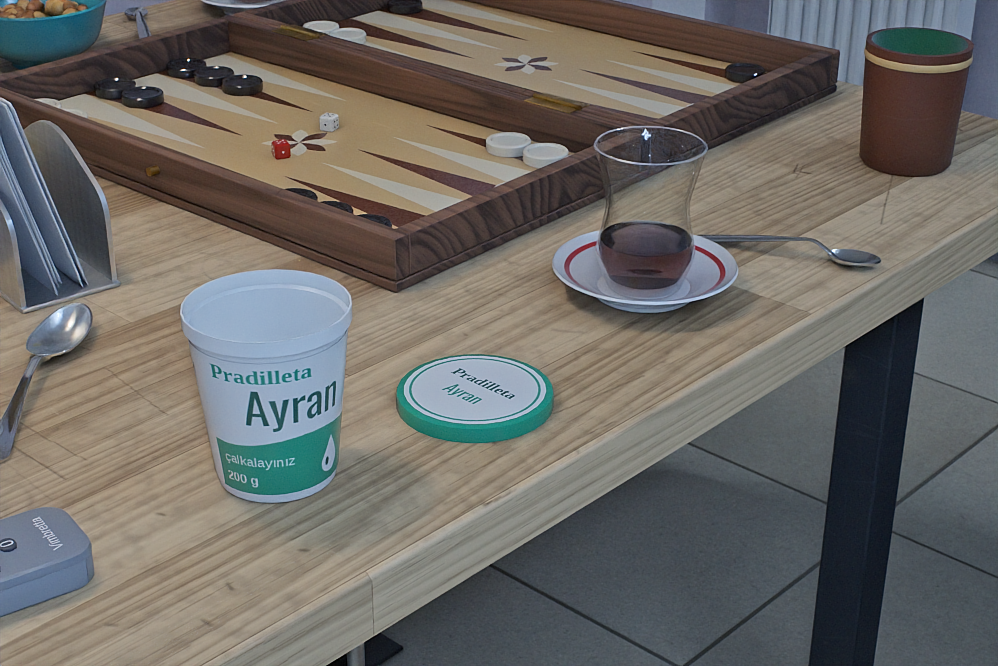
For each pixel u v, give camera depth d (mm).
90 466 736
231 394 678
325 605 646
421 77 1163
